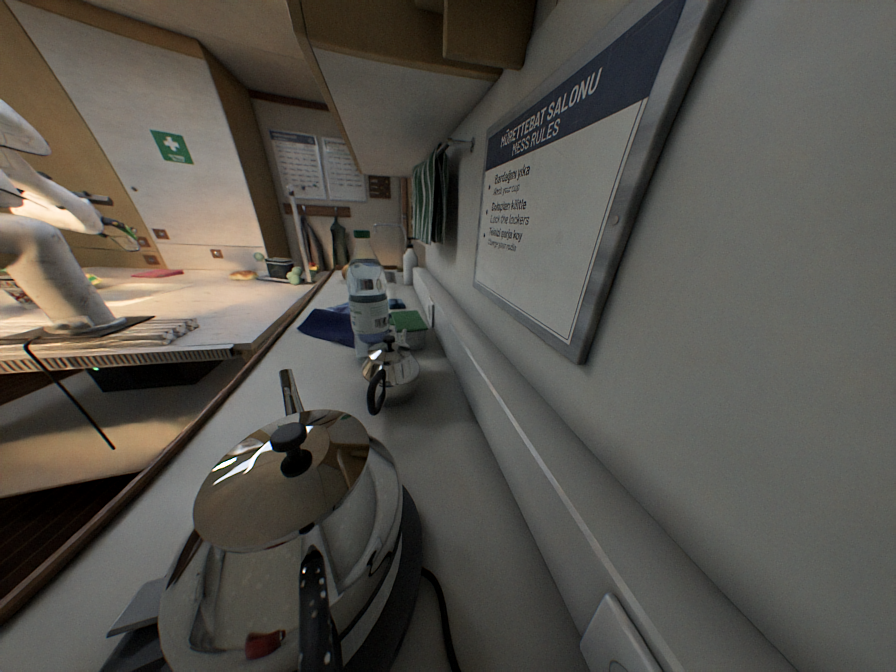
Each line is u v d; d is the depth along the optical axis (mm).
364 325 558
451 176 746
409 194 2422
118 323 881
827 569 149
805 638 161
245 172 1811
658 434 213
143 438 1224
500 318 486
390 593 234
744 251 160
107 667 212
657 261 205
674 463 204
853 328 132
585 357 278
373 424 446
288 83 1857
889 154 126
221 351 864
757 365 158
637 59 206
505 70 418
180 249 1894
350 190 2385
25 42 1477
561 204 288
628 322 231
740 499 172
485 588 257
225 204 1833
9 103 1541
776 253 150
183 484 347
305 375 576
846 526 141
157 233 1833
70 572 278
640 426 227
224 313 1136
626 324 233
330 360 638
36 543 1094
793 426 149
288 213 2358
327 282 1367
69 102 1558
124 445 1192
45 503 1218
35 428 1296
